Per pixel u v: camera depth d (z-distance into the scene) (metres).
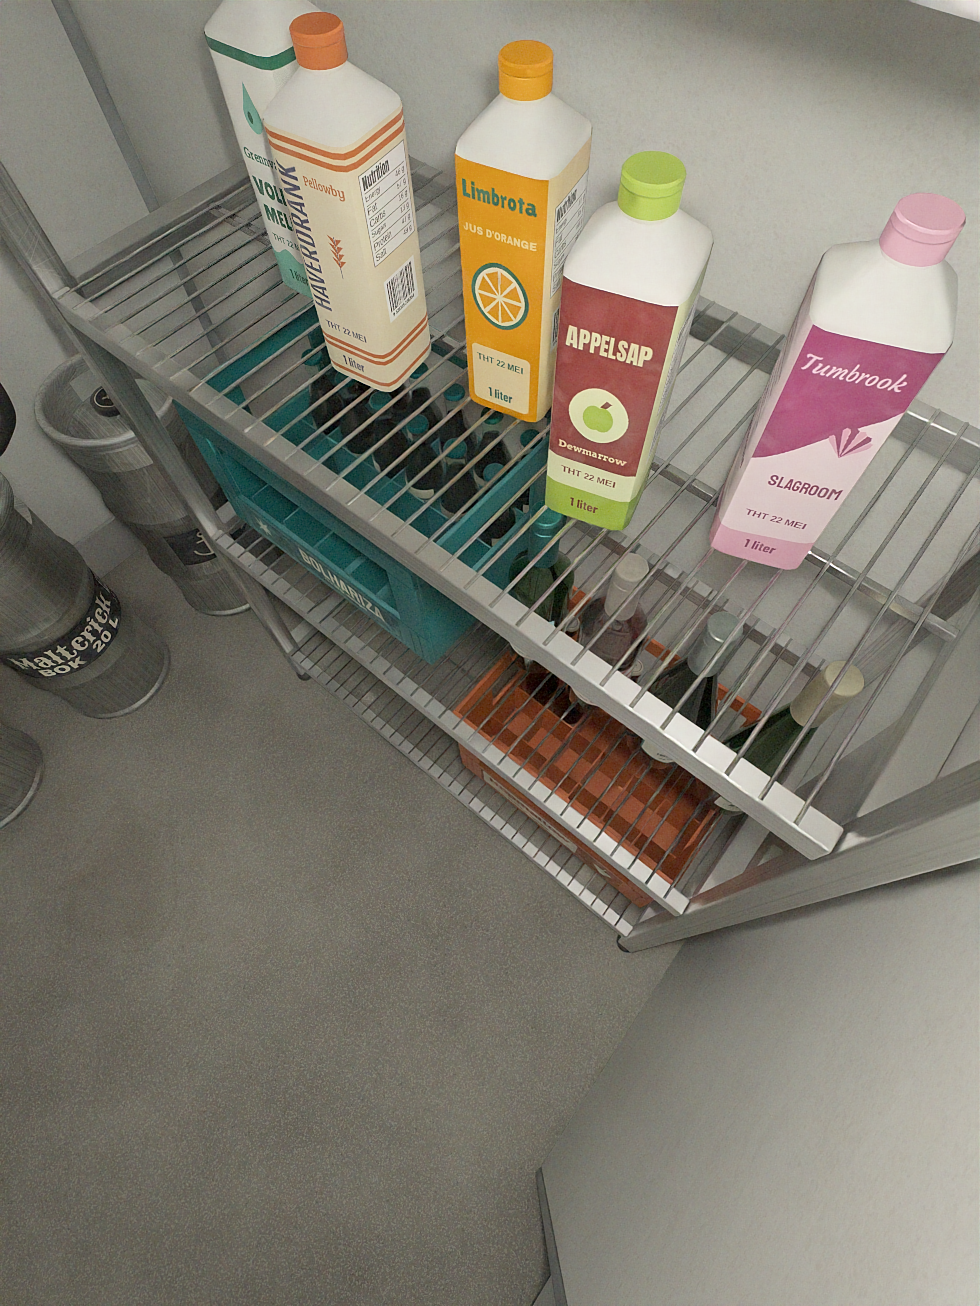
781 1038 0.587
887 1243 0.323
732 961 0.884
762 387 0.702
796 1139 0.457
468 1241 1.069
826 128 0.508
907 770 0.440
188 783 1.407
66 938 1.274
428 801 1.385
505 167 0.407
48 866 1.333
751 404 0.726
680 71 0.545
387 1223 1.080
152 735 1.455
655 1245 0.543
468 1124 1.138
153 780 1.410
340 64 0.411
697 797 1.218
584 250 0.356
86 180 1.153
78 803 1.390
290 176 0.457
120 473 1.150
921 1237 0.307
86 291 0.688
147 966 1.251
